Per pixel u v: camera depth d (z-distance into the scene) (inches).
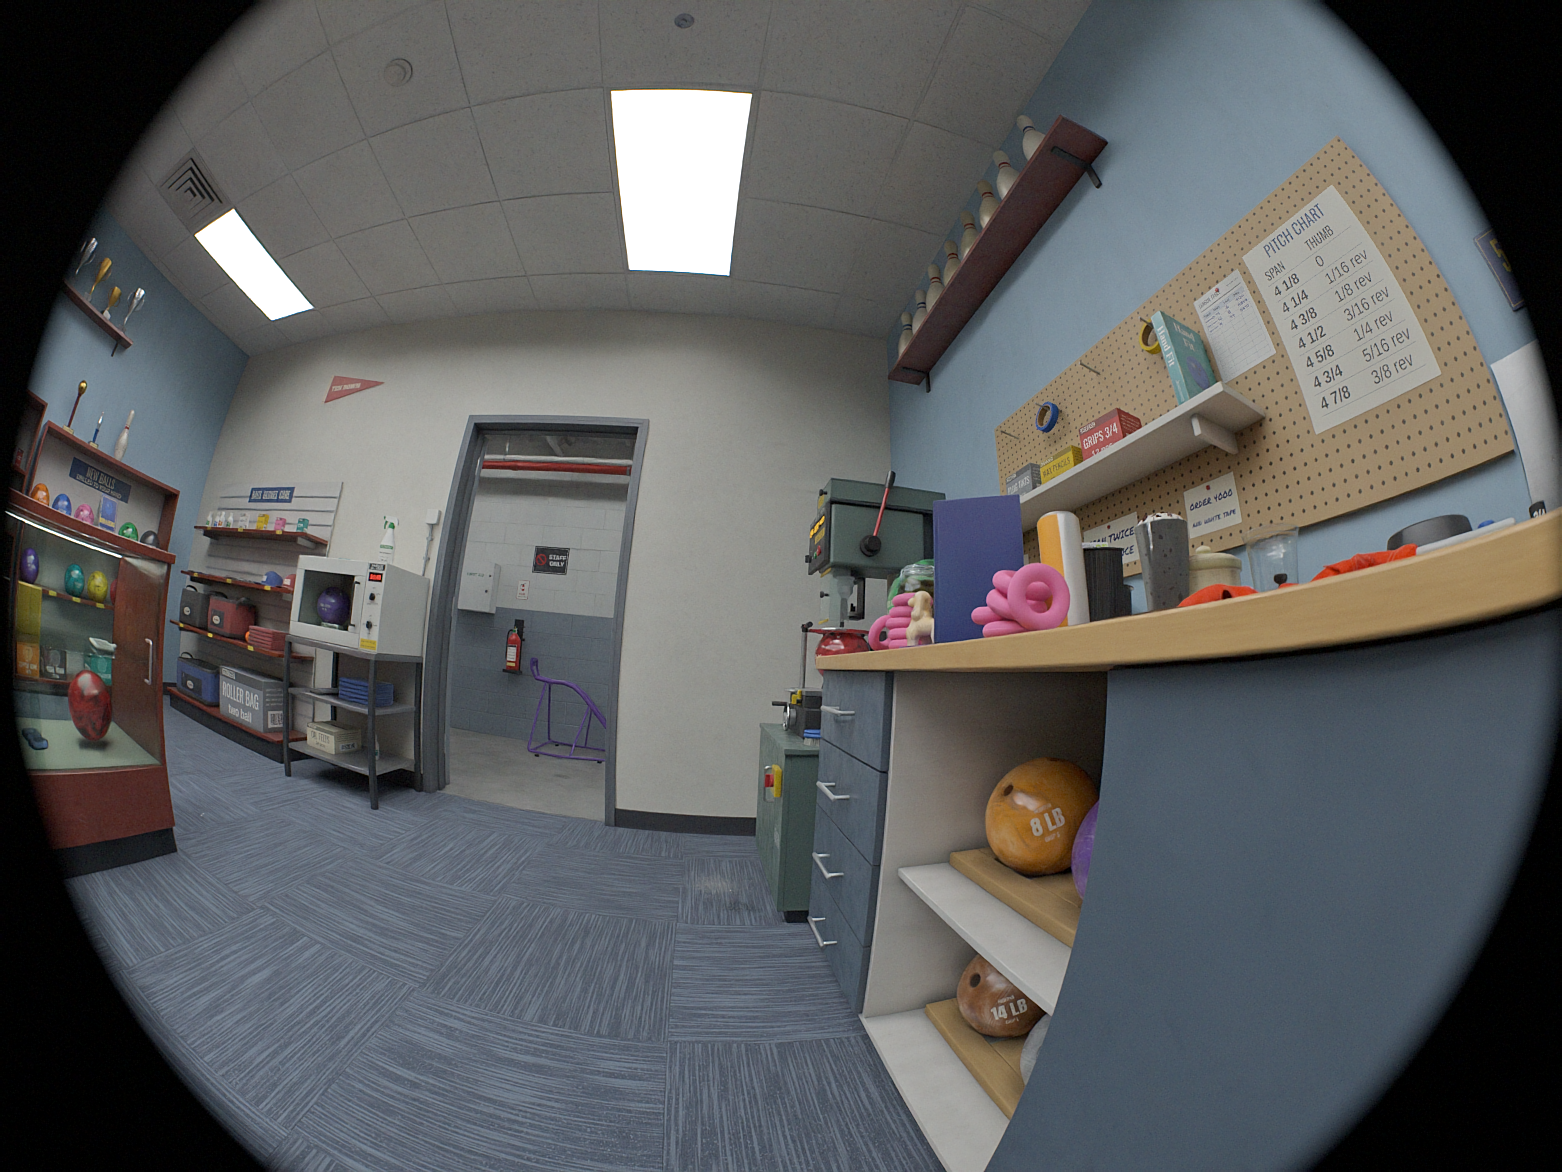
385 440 90.27
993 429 65.05
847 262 88.93
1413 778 3.06
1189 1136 3.36
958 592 27.09
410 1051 17.02
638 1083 22.70
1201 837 8.72
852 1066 26.86
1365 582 4.80
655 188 69.14
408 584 78.56
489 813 78.91
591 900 54.32
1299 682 6.80
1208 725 9.47
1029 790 27.52
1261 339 21.39
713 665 95.51
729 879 68.30
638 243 83.31
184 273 35.53
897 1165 15.01
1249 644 7.92
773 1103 22.22
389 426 90.91
